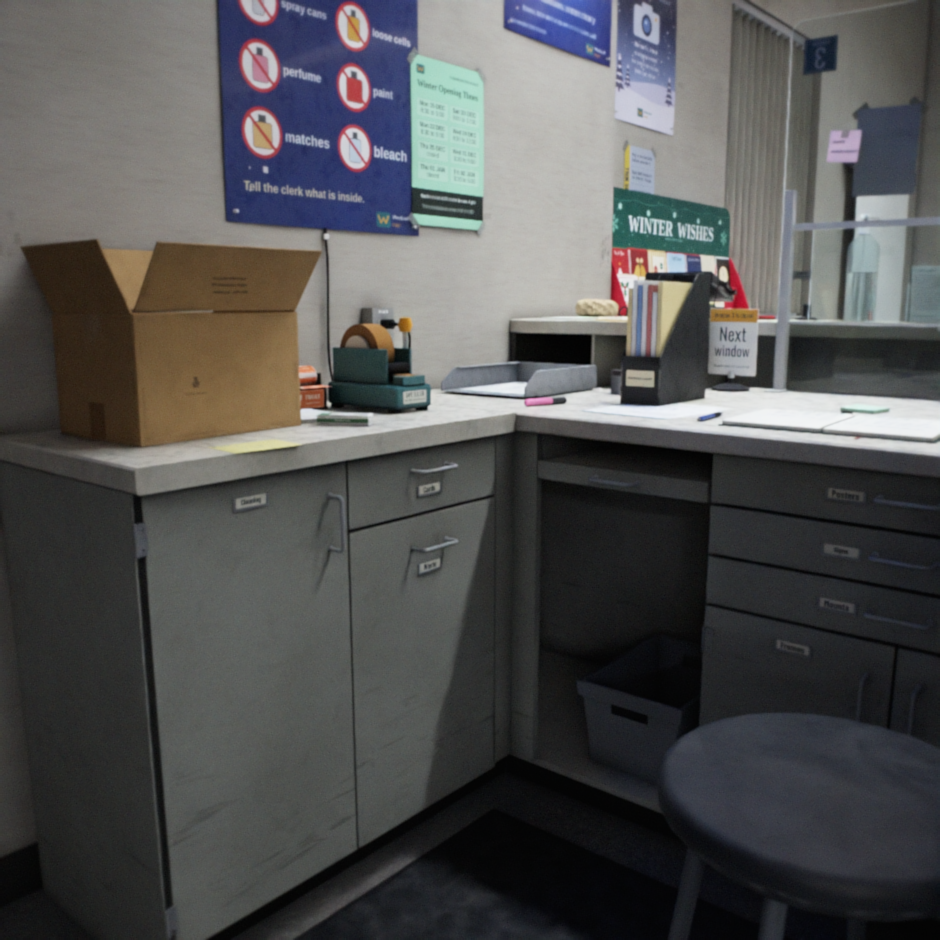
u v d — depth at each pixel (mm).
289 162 2011
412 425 1728
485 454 1908
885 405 2089
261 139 1947
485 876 1801
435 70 2317
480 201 2512
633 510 2507
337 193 2127
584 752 2119
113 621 1386
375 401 1933
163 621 1364
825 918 1680
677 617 2466
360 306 2230
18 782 1708
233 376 1591
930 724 1496
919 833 776
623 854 1888
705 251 3671
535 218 2722
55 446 1474
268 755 1553
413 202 2316
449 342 2495
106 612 1396
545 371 2243
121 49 1688
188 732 1422
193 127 1824
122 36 1686
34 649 1595
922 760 904
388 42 2187
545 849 1891
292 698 1579
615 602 2589
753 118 4197
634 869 1836
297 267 1606
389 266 2288
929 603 1471
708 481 1706
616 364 2624
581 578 2654
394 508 1718
